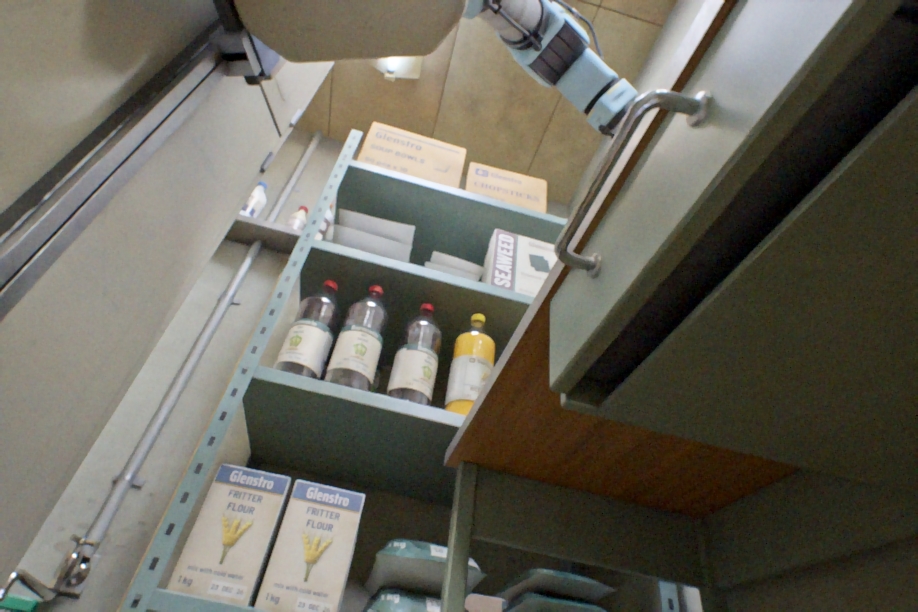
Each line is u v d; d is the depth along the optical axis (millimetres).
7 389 303
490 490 822
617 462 765
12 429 306
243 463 1338
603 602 1206
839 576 663
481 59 1929
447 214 1542
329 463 1262
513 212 1502
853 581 644
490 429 743
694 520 870
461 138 2194
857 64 229
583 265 406
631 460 753
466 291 1275
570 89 812
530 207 1562
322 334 1145
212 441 892
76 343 347
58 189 310
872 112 244
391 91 2077
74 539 1077
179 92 398
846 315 317
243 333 1575
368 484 1334
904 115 223
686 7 1604
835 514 635
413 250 1677
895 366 346
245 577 800
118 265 380
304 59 454
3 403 301
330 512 888
